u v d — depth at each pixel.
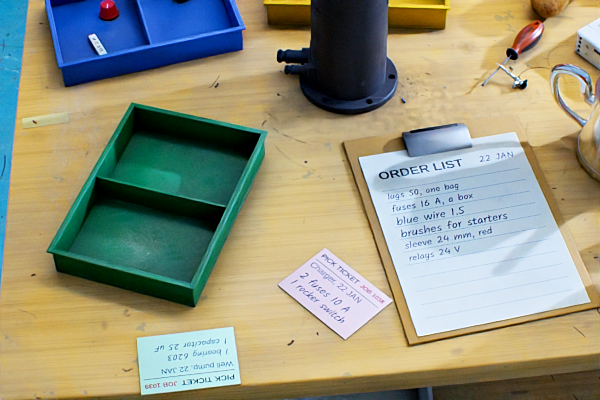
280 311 1.373
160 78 1.625
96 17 1.705
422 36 1.672
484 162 1.509
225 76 1.625
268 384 1.312
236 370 1.319
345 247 1.432
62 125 1.571
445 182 1.488
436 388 2.068
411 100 1.590
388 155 1.519
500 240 1.427
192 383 1.309
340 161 1.521
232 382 1.309
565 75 1.618
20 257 1.429
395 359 1.328
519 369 1.334
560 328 1.349
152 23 1.693
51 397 1.301
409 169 1.503
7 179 2.659
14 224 1.463
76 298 1.388
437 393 2.061
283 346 1.342
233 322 1.364
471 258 1.411
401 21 1.675
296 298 1.381
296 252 1.428
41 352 1.340
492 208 1.460
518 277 1.391
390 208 1.463
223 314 1.371
